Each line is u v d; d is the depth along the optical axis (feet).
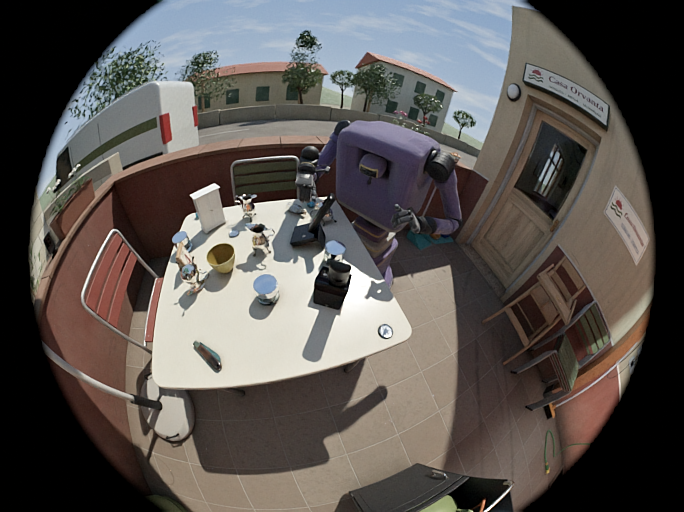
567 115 1.541
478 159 5.498
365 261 2.318
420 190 2.547
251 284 1.833
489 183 5.331
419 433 2.533
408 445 2.345
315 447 2.247
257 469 1.649
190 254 1.930
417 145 2.051
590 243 1.993
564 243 2.927
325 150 2.882
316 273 2.077
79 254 1.130
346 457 2.150
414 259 6.165
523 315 4.402
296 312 1.714
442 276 5.803
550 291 2.341
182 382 0.982
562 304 2.185
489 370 3.543
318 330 1.625
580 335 1.986
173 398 1.946
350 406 2.943
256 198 4.513
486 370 3.551
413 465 1.841
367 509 0.826
